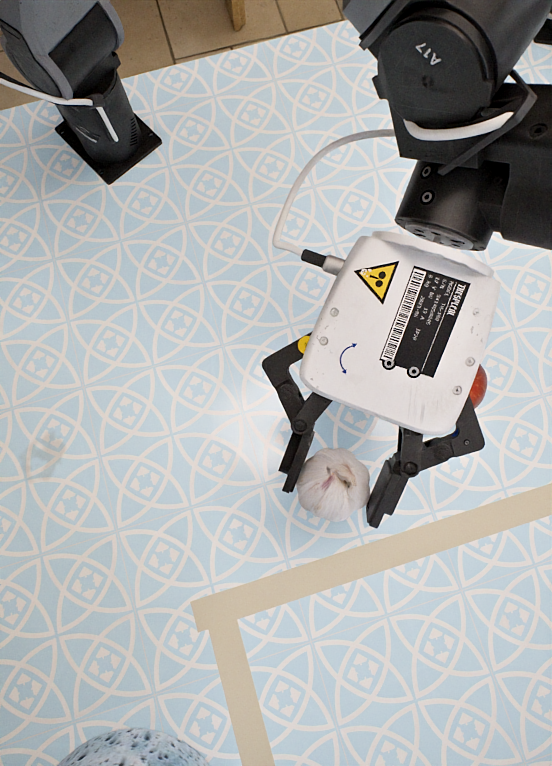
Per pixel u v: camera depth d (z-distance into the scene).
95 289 0.494
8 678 0.418
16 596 0.432
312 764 0.404
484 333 0.271
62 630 0.426
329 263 0.292
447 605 0.430
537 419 0.464
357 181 0.519
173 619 0.428
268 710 0.412
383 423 0.464
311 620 0.427
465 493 0.450
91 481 0.453
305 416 0.302
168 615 0.428
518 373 0.474
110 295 0.492
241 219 0.510
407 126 0.233
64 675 0.418
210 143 0.530
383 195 0.516
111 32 0.410
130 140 0.503
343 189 0.517
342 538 0.442
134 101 0.541
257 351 0.480
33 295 0.493
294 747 0.406
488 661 0.420
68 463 0.457
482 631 0.425
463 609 0.429
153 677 0.418
